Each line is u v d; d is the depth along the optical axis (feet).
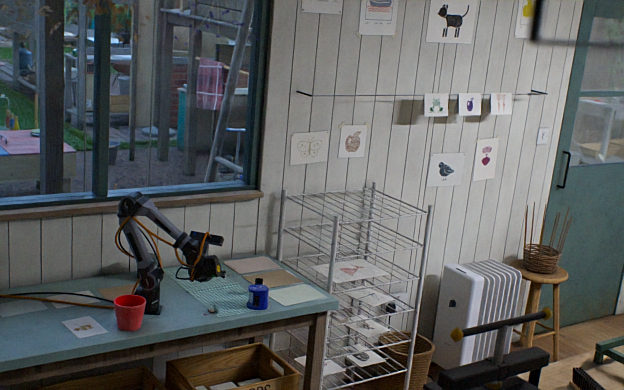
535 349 7.957
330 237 11.798
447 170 13.741
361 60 12.084
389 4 12.067
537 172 15.095
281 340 12.764
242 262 11.587
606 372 9.475
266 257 11.893
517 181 14.850
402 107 12.795
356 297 12.327
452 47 13.025
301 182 12.104
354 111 12.283
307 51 11.506
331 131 12.147
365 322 12.698
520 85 14.167
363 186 12.808
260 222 11.893
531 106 14.483
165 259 11.175
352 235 12.971
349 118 12.267
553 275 14.600
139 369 10.868
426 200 13.679
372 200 12.789
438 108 12.668
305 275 12.661
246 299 10.346
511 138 14.427
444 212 14.006
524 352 7.868
